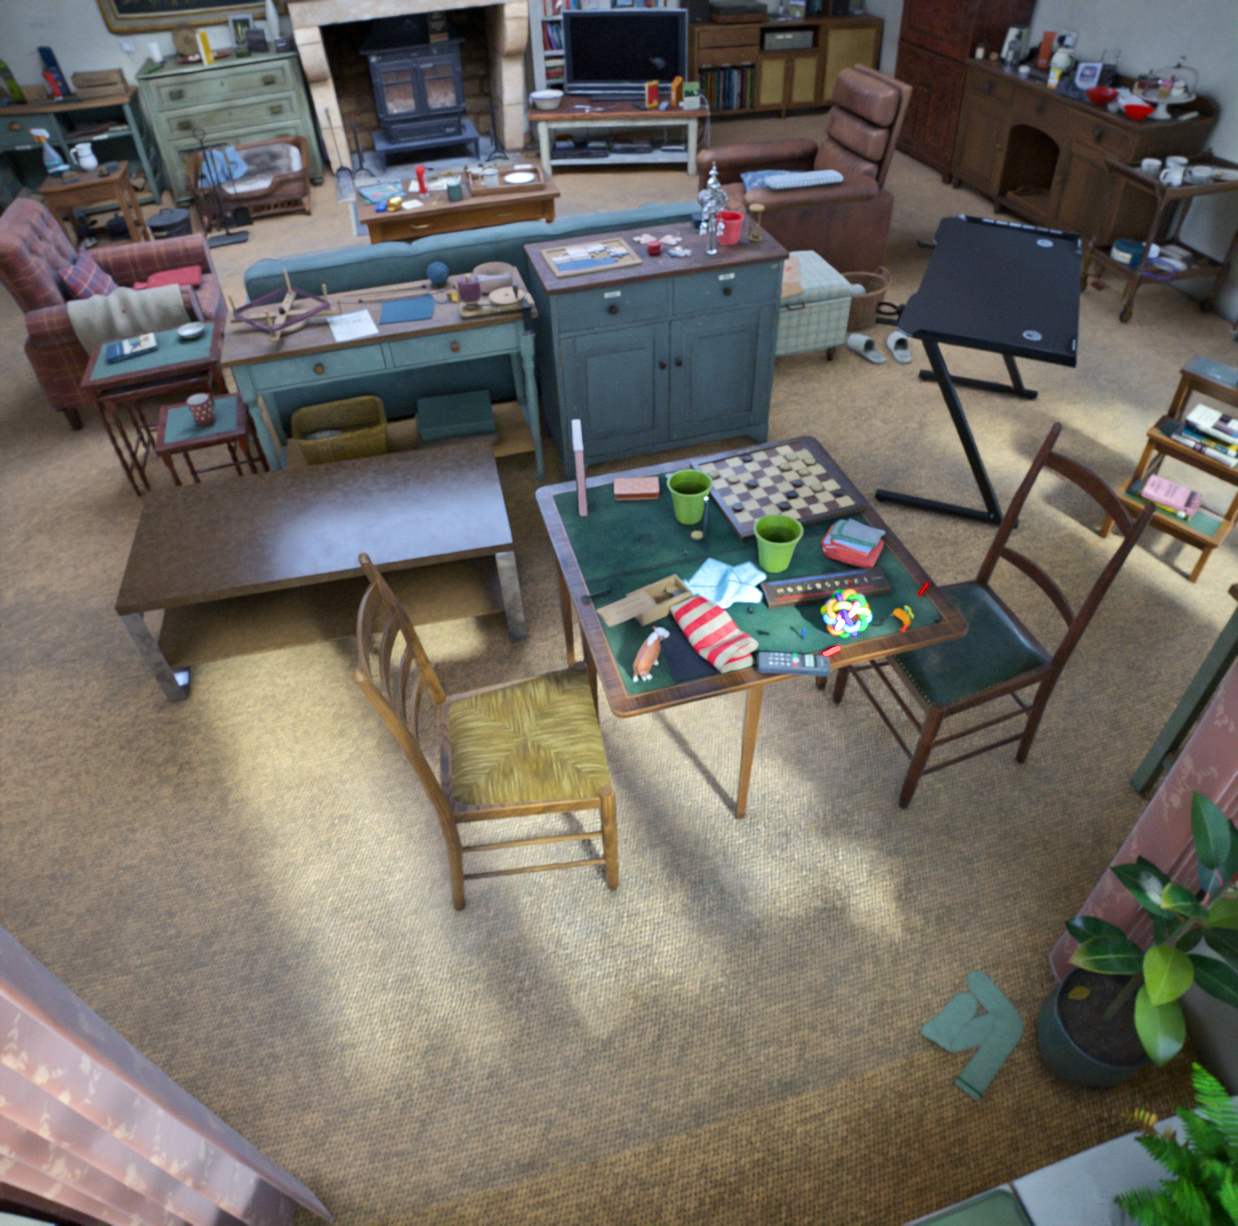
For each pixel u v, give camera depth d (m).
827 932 2.218
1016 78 5.109
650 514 2.322
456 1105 1.950
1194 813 1.440
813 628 1.995
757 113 7.570
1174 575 3.126
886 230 4.659
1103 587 2.062
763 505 2.315
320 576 2.630
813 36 7.083
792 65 7.044
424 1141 1.893
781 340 4.129
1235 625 2.007
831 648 1.935
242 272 5.411
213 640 2.828
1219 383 2.965
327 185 6.564
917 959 2.156
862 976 2.132
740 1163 1.841
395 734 1.760
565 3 6.471
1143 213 4.722
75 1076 1.118
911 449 3.752
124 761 2.684
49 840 2.478
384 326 3.089
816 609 2.039
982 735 2.646
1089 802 2.458
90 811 2.551
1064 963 2.040
